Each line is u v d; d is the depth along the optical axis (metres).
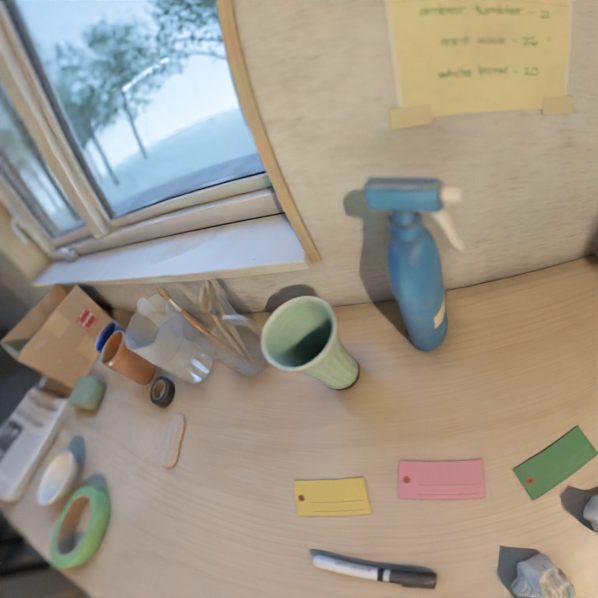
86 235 0.323
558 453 0.196
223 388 0.259
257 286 0.355
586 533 0.103
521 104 0.262
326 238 0.323
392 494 0.174
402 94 0.236
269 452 0.195
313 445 0.217
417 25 0.199
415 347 0.344
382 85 0.228
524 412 0.250
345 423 0.248
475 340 0.346
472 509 0.156
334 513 0.143
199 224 0.390
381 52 0.209
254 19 0.161
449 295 0.419
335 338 0.231
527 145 0.295
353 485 0.178
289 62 0.195
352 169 0.274
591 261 0.444
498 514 0.147
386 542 0.120
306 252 0.326
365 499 0.164
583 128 0.292
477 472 0.193
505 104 0.259
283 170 0.257
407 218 0.227
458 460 0.209
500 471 0.192
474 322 0.372
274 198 0.398
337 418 0.253
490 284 0.431
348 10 0.180
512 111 0.266
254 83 0.196
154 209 0.366
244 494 0.134
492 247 0.388
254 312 0.394
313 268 0.350
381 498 0.168
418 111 0.249
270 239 0.357
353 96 0.229
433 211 0.214
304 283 0.366
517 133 0.283
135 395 0.183
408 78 0.228
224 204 0.382
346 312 0.399
